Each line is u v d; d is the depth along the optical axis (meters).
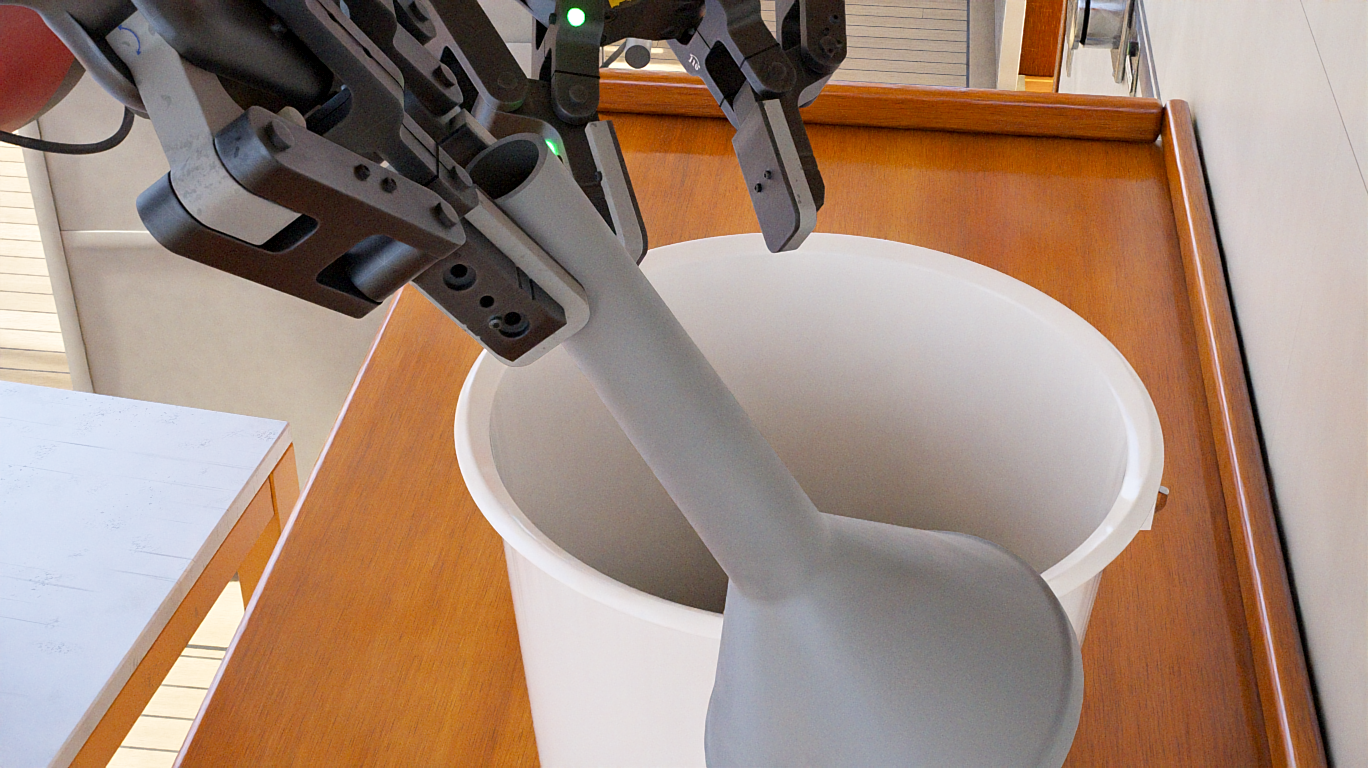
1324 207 1.029
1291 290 1.097
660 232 1.407
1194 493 1.151
